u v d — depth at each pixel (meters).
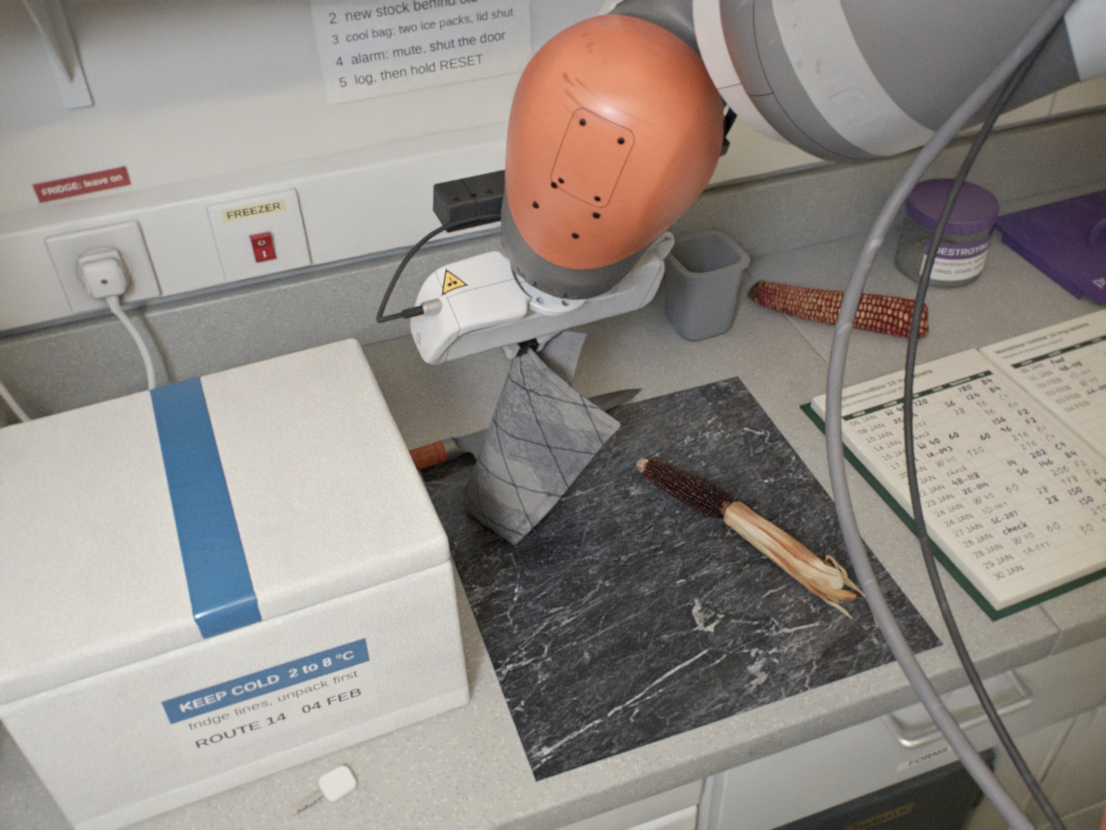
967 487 0.989
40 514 0.739
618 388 1.134
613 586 0.930
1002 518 0.959
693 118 0.584
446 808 0.779
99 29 0.921
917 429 1.051
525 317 0.803
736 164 1.186
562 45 0.586
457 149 1.062
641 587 0.929
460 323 0.750
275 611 0.692
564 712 0.836
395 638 0.756
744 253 1.151
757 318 1.221
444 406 1.119
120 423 0.809
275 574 0.693
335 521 0.727
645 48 0.584
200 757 0.754
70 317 1.081
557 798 0.783
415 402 1.125
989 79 0.435
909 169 0.470
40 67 0.924
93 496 0.751
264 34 0.971
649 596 0.921
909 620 0.894
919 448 1.030
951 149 1.310
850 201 1.308
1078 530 0.945
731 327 1.209
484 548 0.967
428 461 1.034
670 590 0.925
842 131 0.495
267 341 1.153
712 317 1.172
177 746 0.737
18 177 0.977
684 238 1.176
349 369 0.852
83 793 0.730
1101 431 1.046
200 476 0.763
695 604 0.913
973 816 1.362
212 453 0.781
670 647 0.880
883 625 0.448
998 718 0.410
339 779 0.792
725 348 1.181
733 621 0.898
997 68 0.431
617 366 1.162
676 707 0.837
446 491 1.023
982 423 1.055
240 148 1.031
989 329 1.195
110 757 0.718
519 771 0.800
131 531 0.725
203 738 0.742
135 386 1.132
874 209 1.330
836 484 0.475
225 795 0.791
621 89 0.568
